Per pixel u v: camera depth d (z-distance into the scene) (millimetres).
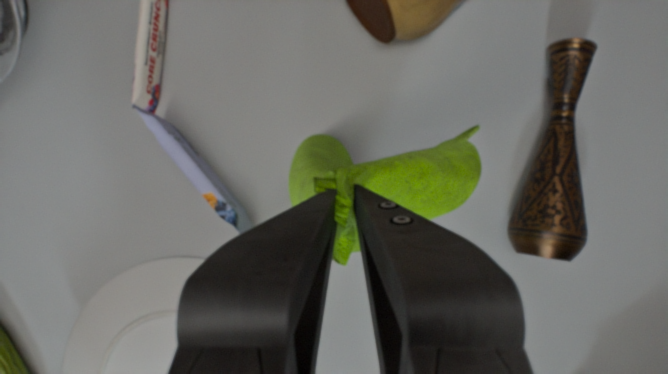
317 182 139
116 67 466
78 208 469
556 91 398
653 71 419
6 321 475
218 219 455
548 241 365
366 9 396
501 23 432
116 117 466
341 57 446
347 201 132
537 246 371
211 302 72
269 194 451
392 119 441
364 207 118
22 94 475
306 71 449
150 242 461
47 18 474
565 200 370
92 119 468
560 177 375
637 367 419
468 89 434
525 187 396
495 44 432
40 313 472
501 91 432
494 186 431
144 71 424
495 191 431
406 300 71
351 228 140
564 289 425
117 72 466
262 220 451
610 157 422
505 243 430
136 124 464
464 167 178
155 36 435
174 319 437
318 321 110
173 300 438
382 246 92
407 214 109
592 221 423
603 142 423
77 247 468
